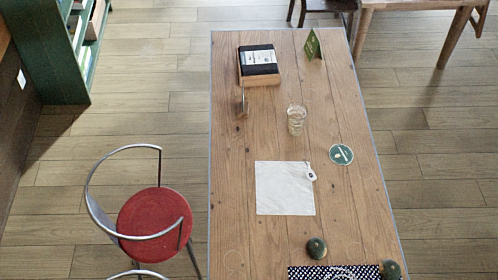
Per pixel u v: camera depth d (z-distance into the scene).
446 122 3.373
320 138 2.114
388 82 3.631
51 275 2.723
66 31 3.032
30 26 2.997
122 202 3.015
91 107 3.530
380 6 3.177
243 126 2.167
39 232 2.895
